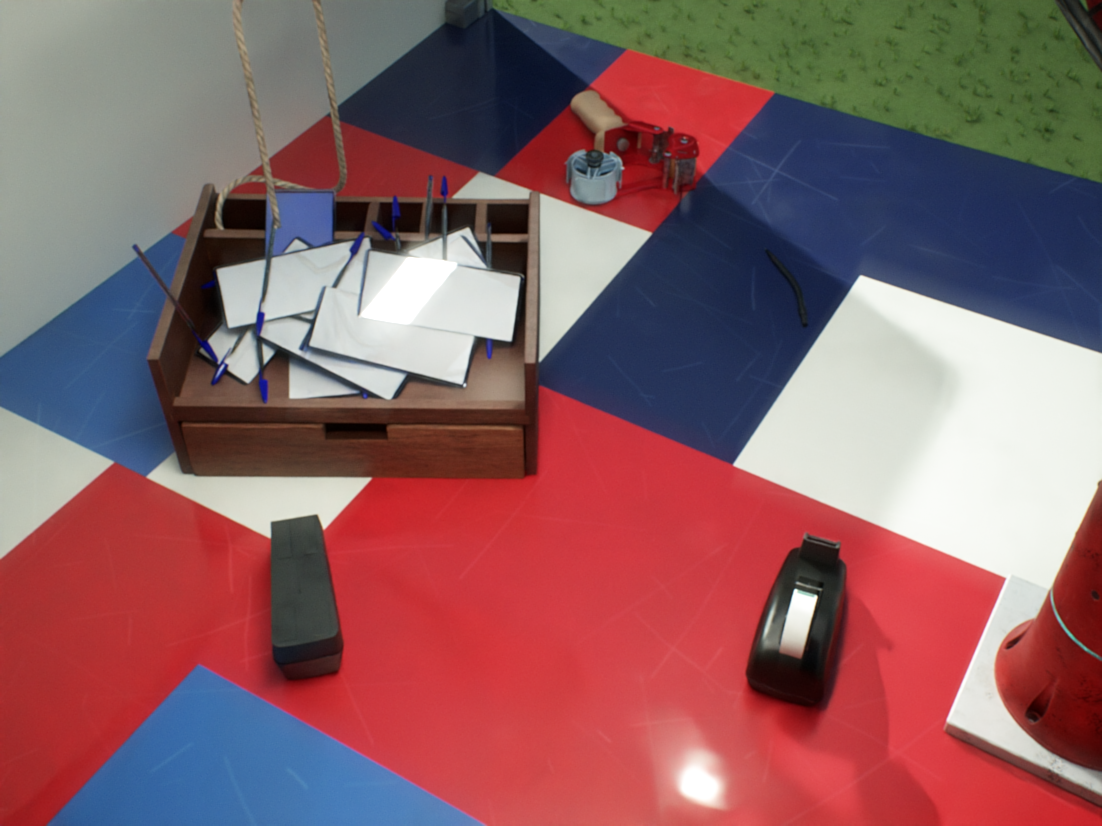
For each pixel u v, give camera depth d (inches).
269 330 52.90
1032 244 65.26
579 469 54.39
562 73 76.88
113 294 62.29
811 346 59.93
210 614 49.10
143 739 45.42
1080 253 64.73
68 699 46.57
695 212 67.26
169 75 61.77
